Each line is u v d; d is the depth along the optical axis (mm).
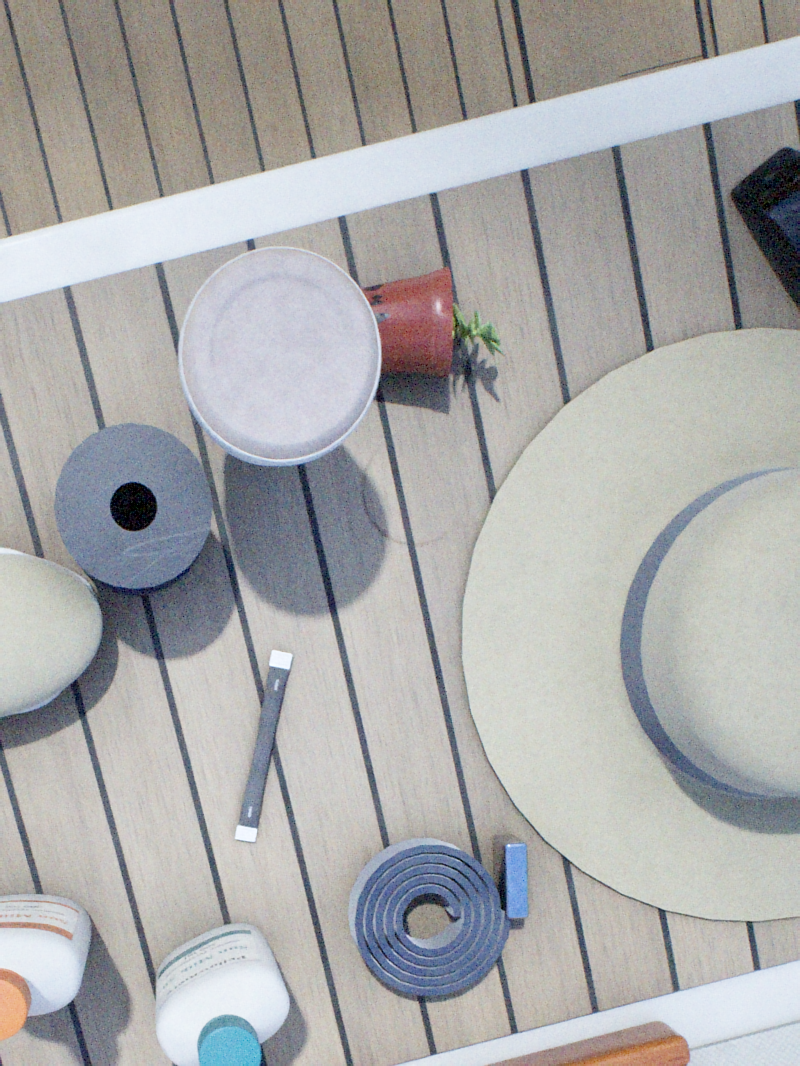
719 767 669
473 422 701
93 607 667
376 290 652
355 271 684
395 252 683
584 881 751
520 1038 771
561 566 705
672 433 696
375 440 700
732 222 690
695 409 696
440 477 705
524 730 725
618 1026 773
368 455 701
